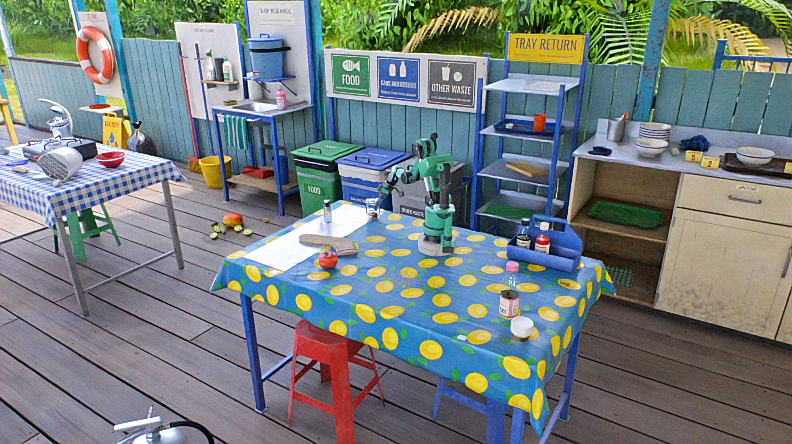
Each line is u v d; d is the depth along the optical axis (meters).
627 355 2.621
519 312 1.646
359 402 2.118
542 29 8.038
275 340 2.771
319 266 1.938
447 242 1.867
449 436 2.157
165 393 2.410
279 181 4.175
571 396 2.359
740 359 2.580
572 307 1.668
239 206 4.521
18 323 2.944
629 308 3.006
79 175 2.957
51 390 2.440
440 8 9.378
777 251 2.464
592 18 7.583
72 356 2.670
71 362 2.626
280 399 2.366
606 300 3.079
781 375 2.470
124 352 2.691
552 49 3.172
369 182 3.630
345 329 1.757
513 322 1.511
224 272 2.028
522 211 3.383
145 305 3.096
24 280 3.386
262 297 1.947
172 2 12.788
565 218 3.493
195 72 4.978
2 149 3.330
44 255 3.713
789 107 2.717
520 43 3.262
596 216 2.994
